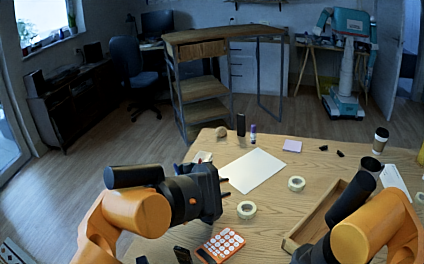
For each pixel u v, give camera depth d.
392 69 2.202
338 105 2.454
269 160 0.881
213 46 1.904
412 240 0.204
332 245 0.244
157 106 3.114
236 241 0.591
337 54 3.021
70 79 2.274
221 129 1.008
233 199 0.739
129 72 2.458
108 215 0.326
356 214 0.231
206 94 2.105
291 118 2.610
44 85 2.016
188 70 3.147
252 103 2.980
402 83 3.513
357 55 2.814
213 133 1.069
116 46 2.331
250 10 3.081
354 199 0.260
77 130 2.451
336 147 0.910
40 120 2.089
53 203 1.698
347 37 2.153
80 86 2.431
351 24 1.981
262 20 3.114
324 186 0.741
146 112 2.994
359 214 0.227
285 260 0.537
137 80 2.677
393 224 0.210
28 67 1.989
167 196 0.365
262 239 0.603
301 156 0.886
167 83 3.603
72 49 2.607
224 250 0.570
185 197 0.385
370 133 2.236
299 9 2.860
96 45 2.702
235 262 0.551
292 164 0.853
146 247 0.600
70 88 2.245
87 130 2.738
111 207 0.320
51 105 2.065
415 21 3.395
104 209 0.332
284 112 2.735
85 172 2.051
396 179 0.701
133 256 0.573
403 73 2.910
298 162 0.859
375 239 0.196
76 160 2.219
